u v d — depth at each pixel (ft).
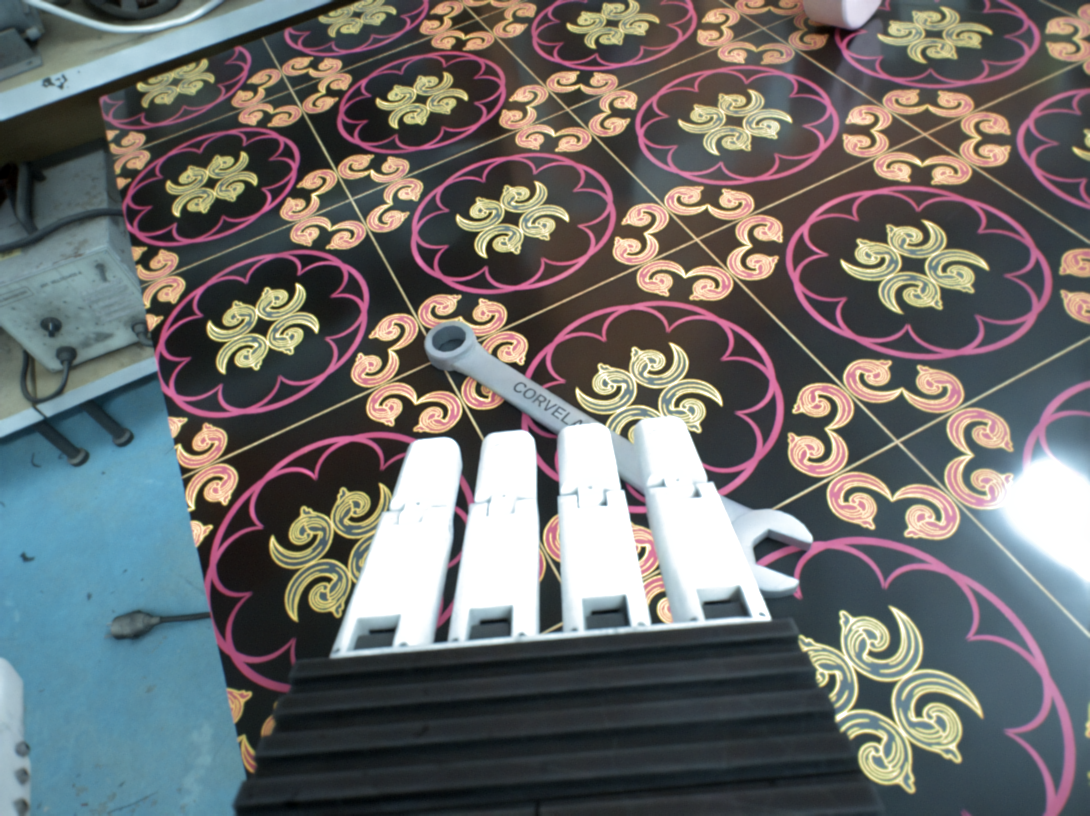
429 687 0.335
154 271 1.255
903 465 0.861
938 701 0.713
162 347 1.144
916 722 0.705
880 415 0.904
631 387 0.979
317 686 0.350
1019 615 0.748
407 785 0.287
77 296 3.629
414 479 0.591
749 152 1.226
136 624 3.572
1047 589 0.759
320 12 4.643
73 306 3.659
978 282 1.003
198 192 1.372
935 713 0.707
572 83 1.415
